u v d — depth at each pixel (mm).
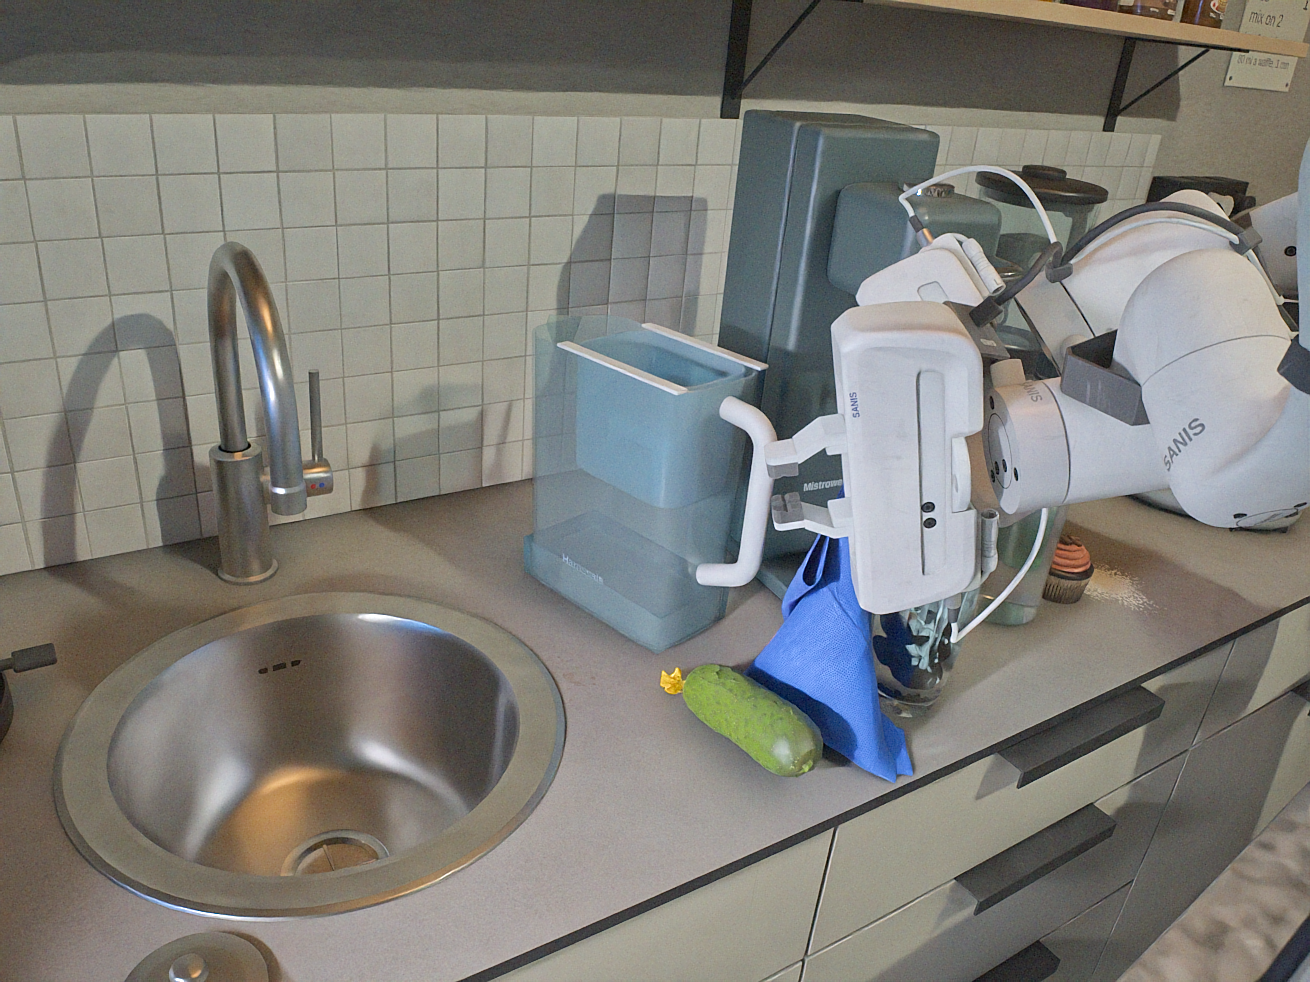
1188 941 620
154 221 839
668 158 1079
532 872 644
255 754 885
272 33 832
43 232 797
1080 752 837
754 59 1093
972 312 616
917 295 700
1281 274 695
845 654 742
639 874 649
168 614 863
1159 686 945
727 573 831
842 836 738
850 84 1176
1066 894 1052
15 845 622
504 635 873
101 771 686
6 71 744
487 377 1075
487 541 1024
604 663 854
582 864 653
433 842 657
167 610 868
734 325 962
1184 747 1056
